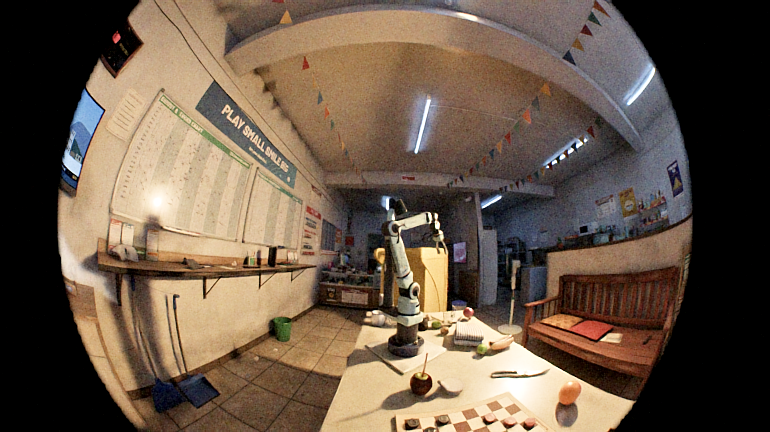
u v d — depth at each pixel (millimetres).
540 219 3919
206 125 873
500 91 1390
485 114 1804
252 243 1570
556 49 581
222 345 947
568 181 2758
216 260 1079
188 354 572
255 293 1567
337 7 750
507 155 2574
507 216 5720
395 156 3098
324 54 1210
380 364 542
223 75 859
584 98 711
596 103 642
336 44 929
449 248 5392
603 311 597
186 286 751
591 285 836
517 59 776
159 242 570
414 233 6749
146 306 373
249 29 745
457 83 1453
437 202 5595
